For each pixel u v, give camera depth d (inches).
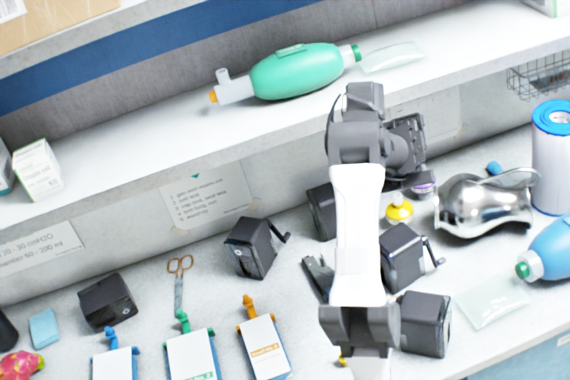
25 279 57.09
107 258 58.10
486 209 47.76
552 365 47.44
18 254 55.01
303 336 47.64
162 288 55.56
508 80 57.56
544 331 42.10
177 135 45.09
